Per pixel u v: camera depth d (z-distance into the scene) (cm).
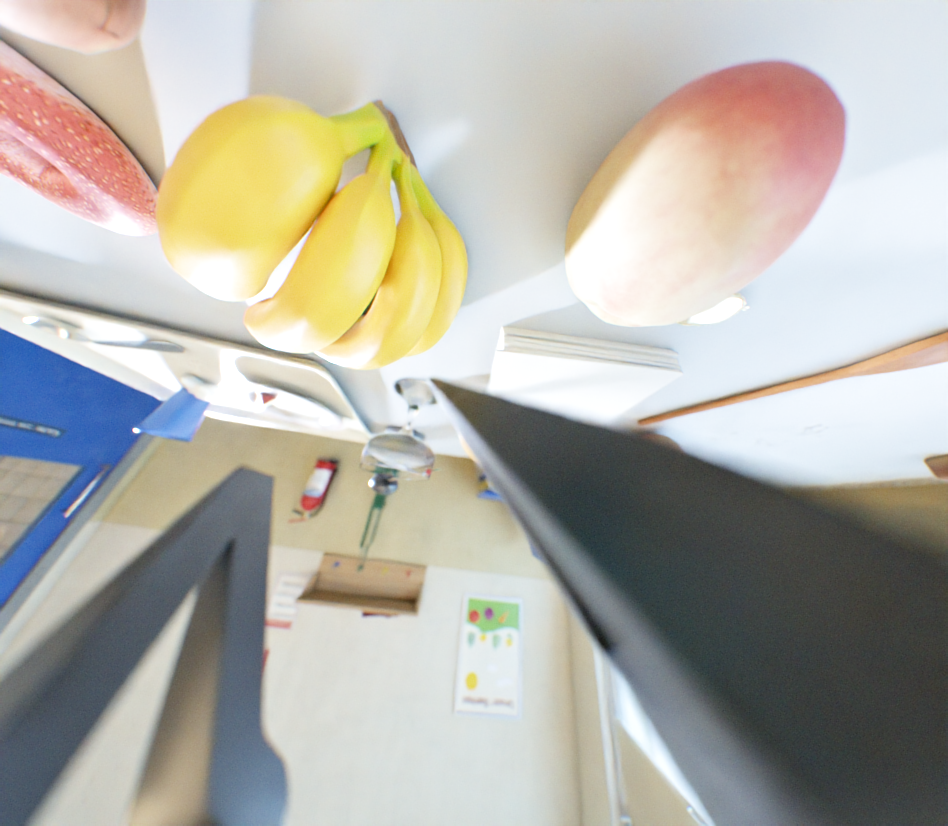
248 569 5.0
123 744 109.1
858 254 12.0
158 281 19.6
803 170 5.6
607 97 8.7
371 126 8.3
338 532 164.3
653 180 6.6
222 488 5.1
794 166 5.6
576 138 9.7
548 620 158.7
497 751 127.5
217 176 6.5
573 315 17.8
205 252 8.1
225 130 6.1
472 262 15.0
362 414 43.9
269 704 122.8
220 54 8.6
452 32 7.8
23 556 119.0
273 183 6.9
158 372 37.3
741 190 5.8
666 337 18.6
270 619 138.1
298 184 7.2
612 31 7.5
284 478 175.1
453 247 12.0
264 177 6.8
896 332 15.7
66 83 9.6
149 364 34.9
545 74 8.4
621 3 7.0
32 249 17.9
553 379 21.3
